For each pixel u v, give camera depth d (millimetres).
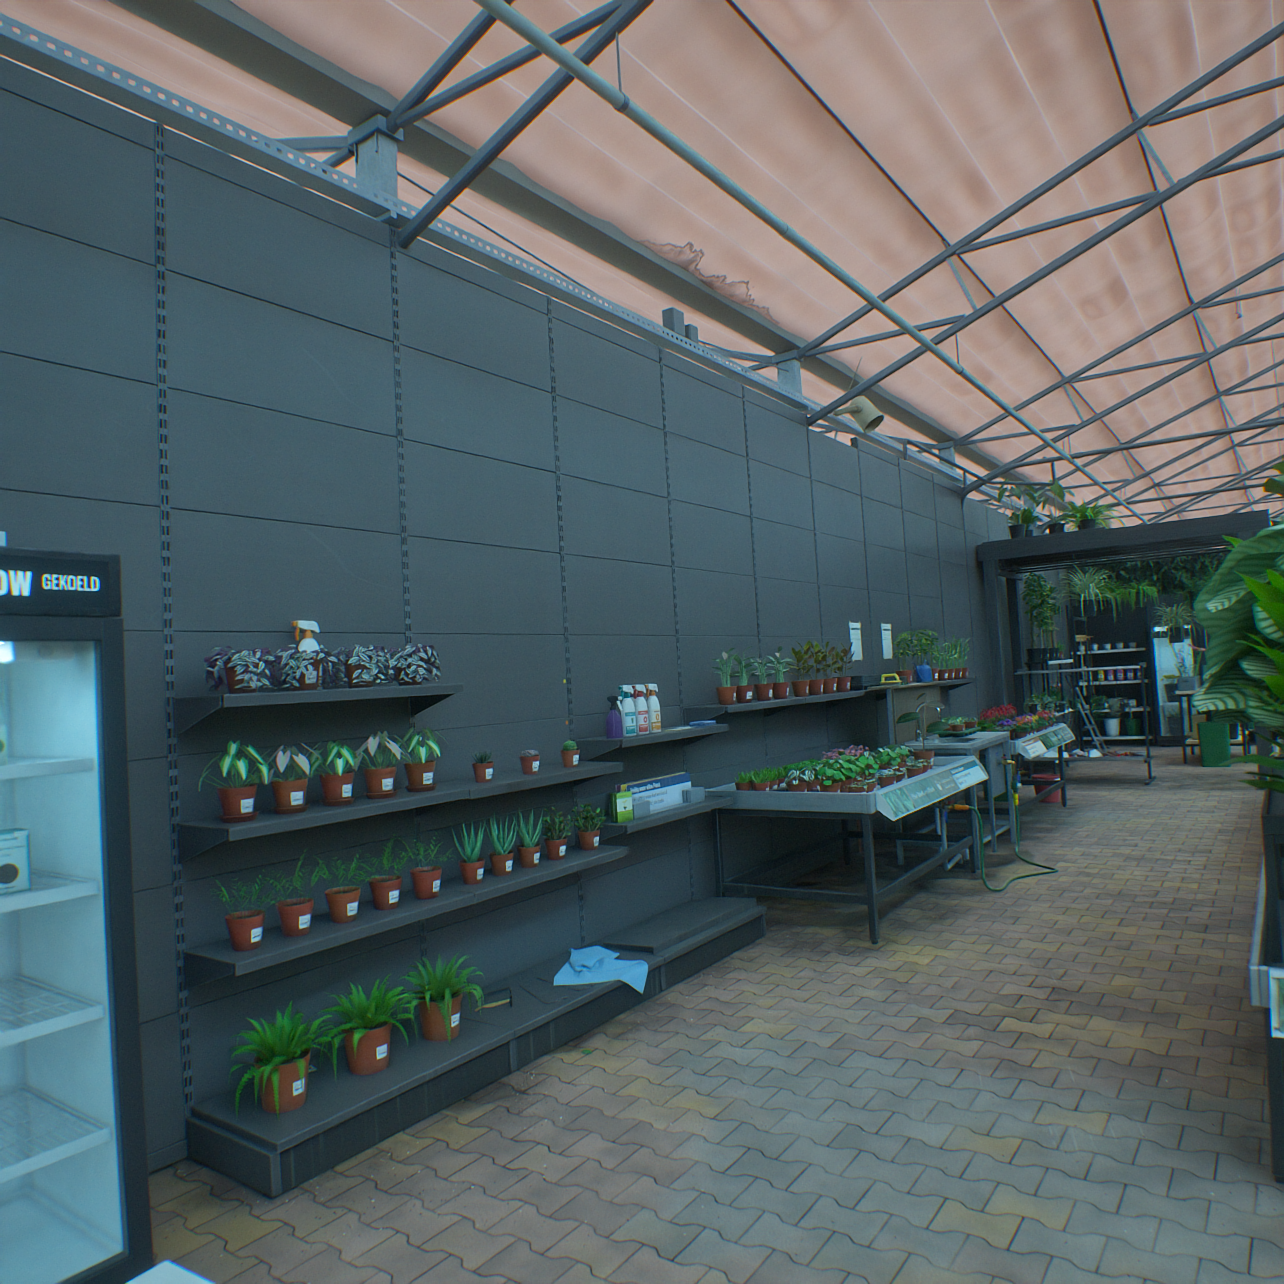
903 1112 2975
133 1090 2144
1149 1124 2773
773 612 6461
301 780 3094
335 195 3705
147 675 2922
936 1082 3176
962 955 4552
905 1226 2352
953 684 9481
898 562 8584
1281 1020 2319
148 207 3028
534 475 4523
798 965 4566
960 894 5757
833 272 4766
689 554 5625
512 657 4300
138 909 2840
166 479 3019
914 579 8913
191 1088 2923
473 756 4051
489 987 3976
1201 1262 2108
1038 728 8450
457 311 4174
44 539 2701
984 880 5780
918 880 6206
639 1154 2812
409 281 3952
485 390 4285
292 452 3422
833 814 4968
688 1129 2954
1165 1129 2735
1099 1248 2196
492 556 4242
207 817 3049
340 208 3678
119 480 2894
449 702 3963
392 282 3872
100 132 2910
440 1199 2611
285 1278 2267
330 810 3111
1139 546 10036
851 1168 2655
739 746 5939
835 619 7315
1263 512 9082
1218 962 4170
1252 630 2902
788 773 5631
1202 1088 2974
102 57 4011
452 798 3530
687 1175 2674
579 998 3779
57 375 2761
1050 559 10889
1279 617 2437
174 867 2943
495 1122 3075
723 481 6031
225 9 3339
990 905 5449
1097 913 5120
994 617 10569
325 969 3366
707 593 5762
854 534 7769
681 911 4999
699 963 4555
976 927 5017
